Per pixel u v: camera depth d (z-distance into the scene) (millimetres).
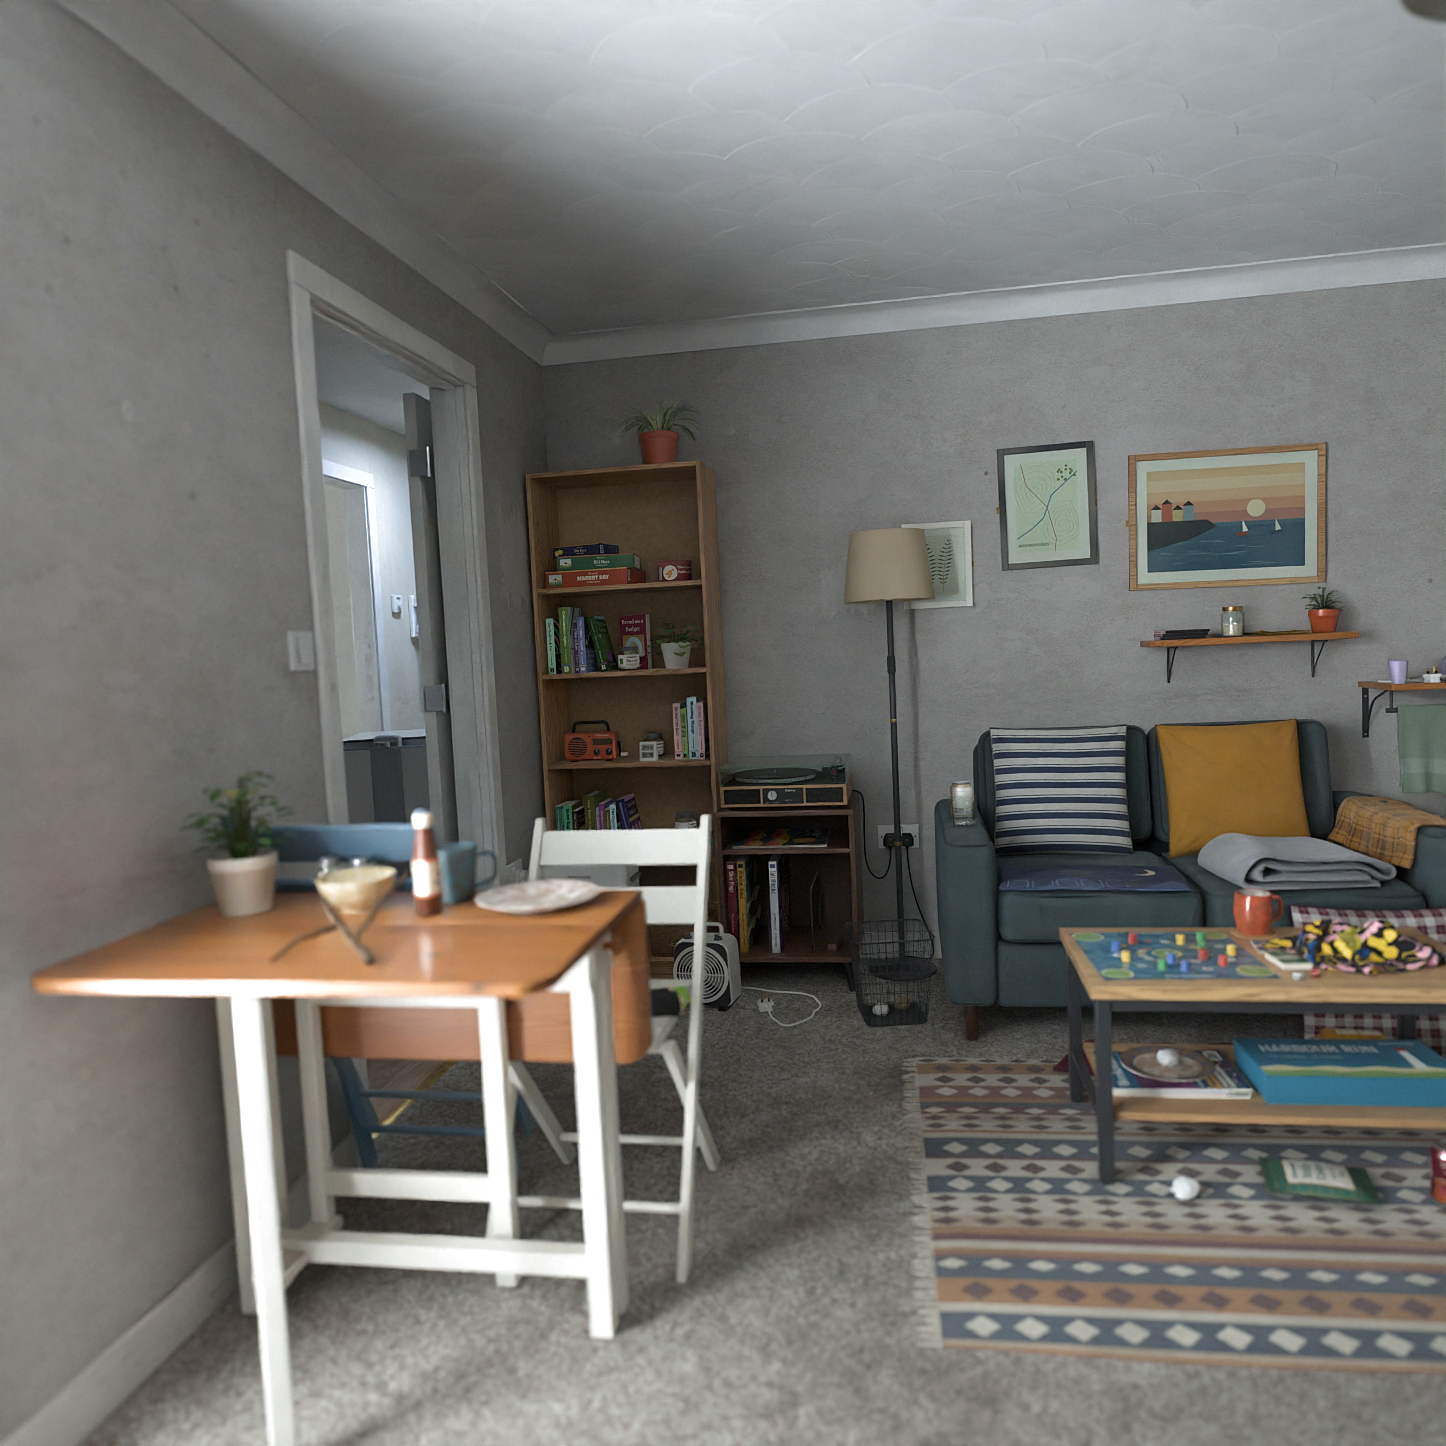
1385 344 3442
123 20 1803
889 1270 1949
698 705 3659
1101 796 3322
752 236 2998
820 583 3811
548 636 3736
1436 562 3465
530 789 3652
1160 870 3079
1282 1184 2123
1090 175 2703
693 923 2224
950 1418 1573
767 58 2092
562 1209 2219
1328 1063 2246
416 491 3264
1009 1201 2158
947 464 3704
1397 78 2288
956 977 2974
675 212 2807
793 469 3796
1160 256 3319
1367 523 3491
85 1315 1645
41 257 1633
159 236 1898
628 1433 1574
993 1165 2307
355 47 1988
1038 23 2017
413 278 2900
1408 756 3338
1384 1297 1797
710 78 2156
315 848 1969
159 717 1855
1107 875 3053
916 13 1965
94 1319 1662
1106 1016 2174
